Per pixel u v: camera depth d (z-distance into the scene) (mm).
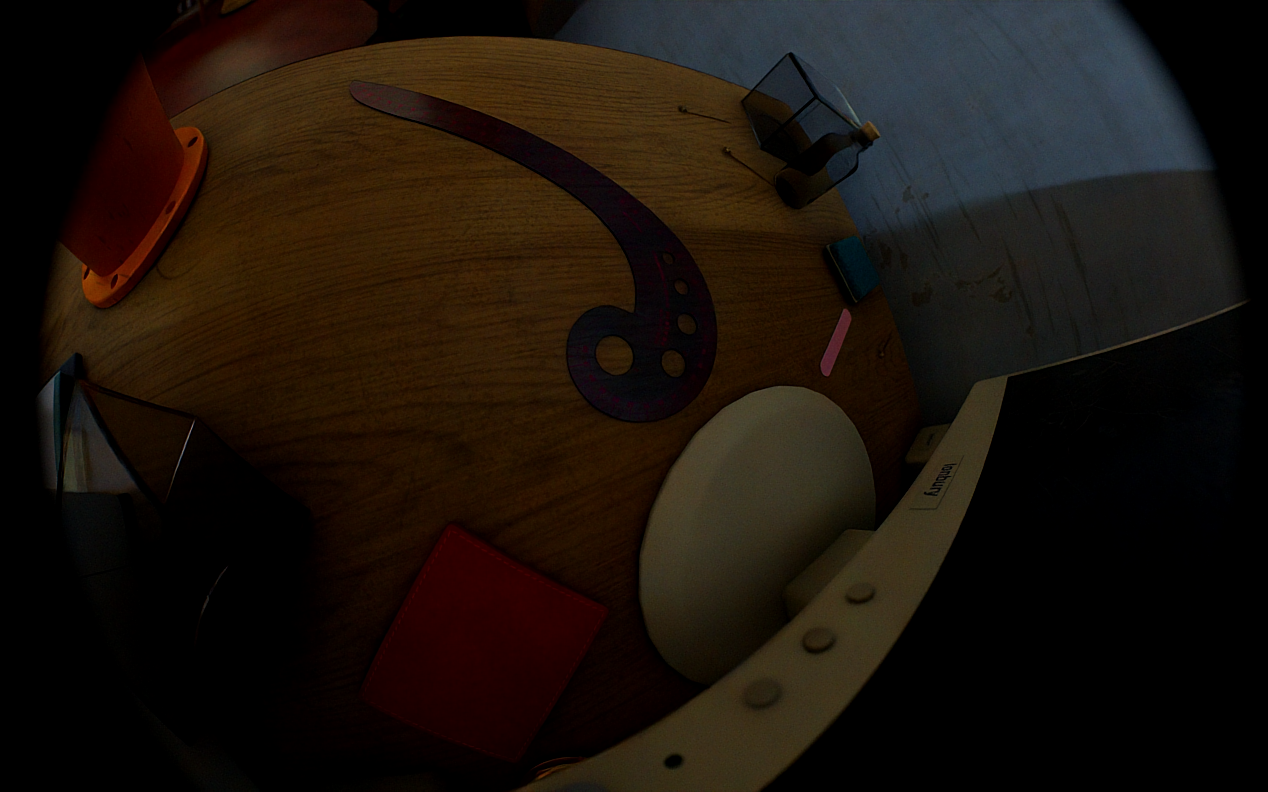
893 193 306
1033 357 220
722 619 149
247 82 75
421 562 113
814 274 266
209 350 78
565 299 163
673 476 163
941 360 316
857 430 254
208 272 77
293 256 104
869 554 93
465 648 107
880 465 264
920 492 112
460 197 146
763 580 160
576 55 202
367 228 123
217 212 78
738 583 155
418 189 137
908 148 268
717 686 65
